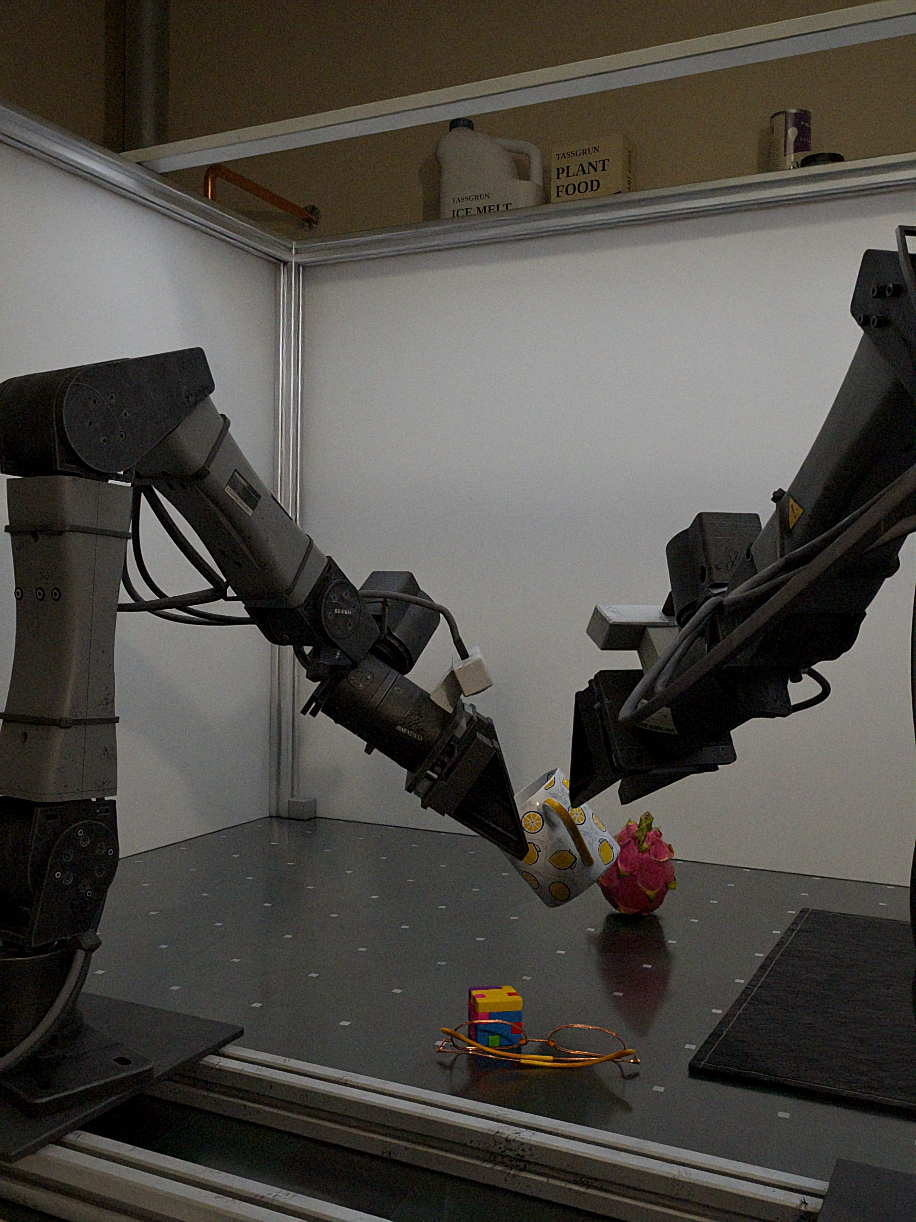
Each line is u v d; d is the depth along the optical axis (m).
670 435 1.379
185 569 1.435
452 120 2.123
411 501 1.535
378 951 1.014
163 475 0.783
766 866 1.335
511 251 1.467
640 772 0.814
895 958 1.003
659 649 0.823
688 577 0.777
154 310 1.374
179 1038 0.718
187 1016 0.755
